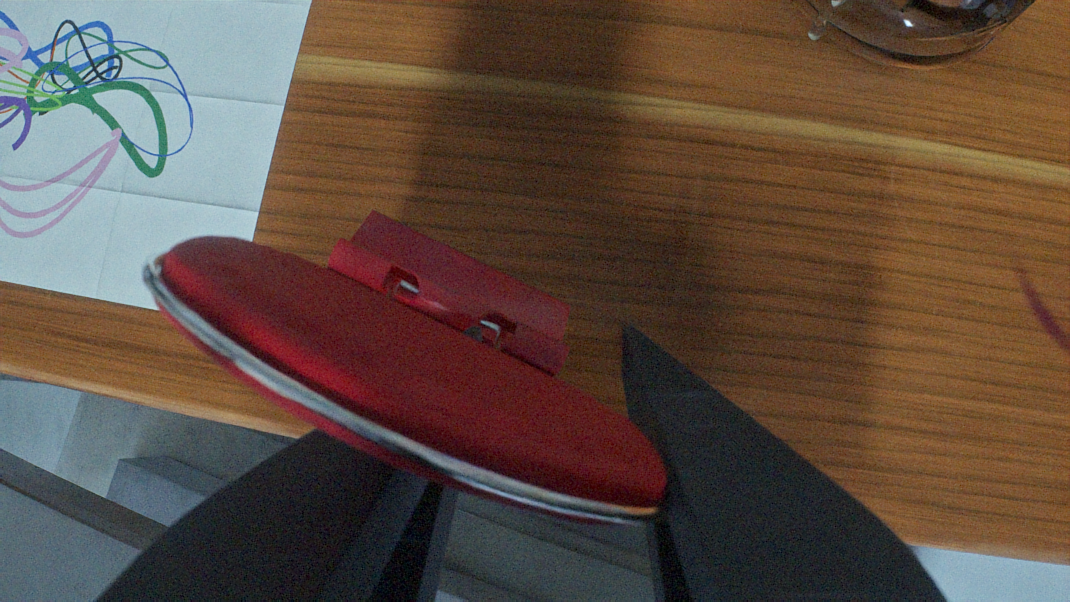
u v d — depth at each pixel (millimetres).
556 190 209
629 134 210
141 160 220
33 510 367
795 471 83
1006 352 194
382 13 221
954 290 197
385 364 68
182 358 211
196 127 220
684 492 81
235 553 72
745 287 202
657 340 201
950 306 197
